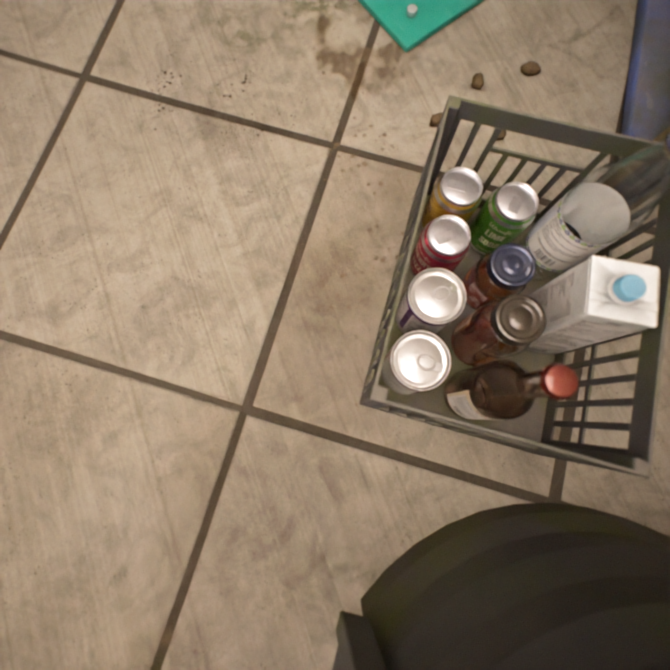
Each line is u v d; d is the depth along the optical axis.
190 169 0.649
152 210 0.633
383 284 0.610
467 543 0.473
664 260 0.414
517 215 0.505
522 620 0.336
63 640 0.510
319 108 0.674
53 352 0.587
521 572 0.391
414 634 0.388
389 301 0.508
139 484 0.547
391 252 0.621
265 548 0.532
